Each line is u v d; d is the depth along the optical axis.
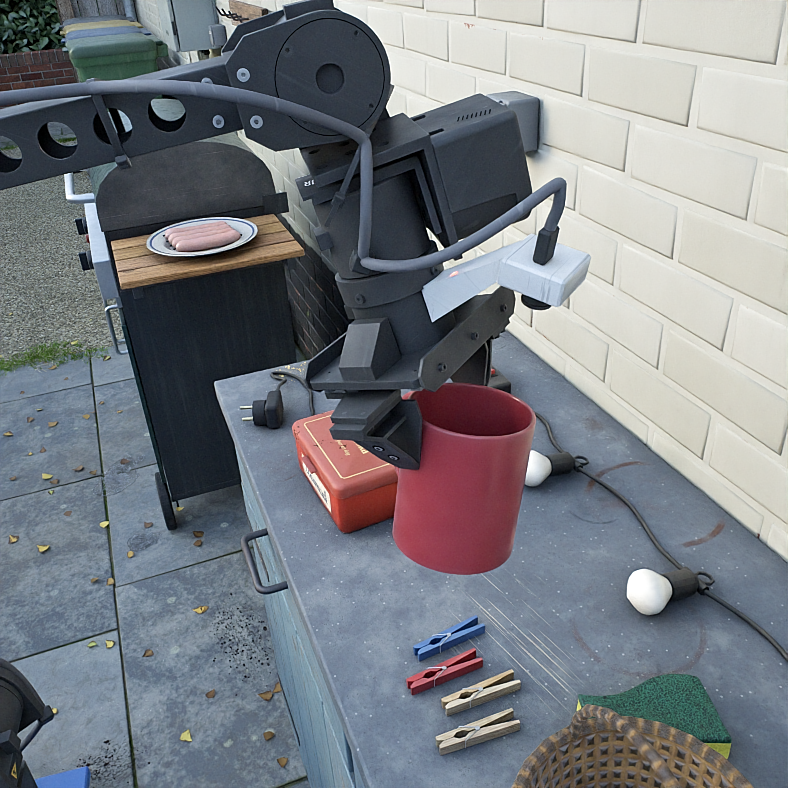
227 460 2.166
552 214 0.375
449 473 0.460
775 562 0.821
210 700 1.724
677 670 0.711
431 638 0.745
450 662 0.720
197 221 1.794
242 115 0.378
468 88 1.261
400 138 0.412
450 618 0.778
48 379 3.055
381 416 0.437
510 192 0.427
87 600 2.010
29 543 2.214
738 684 0.694
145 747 1.632
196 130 0.390
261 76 0.371
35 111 0.370
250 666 1.798
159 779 1.568
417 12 1.382
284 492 0.969
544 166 1.099
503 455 0.458
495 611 0.783
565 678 0.710
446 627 0.769
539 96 1.074
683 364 0.915
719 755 0.521
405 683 0.714
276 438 1.074
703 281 0.854
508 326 1.326
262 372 1.239
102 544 2.195
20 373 3.111
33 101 0.359
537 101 1.067
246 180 1.830
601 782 0.567
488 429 0.528
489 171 0.419
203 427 2.091
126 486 2.423
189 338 1.961
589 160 1.000
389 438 0.472
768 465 0.822
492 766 0.639
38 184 5.625
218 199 1.826
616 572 0.821
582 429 1.053
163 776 1.573
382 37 1.557
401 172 0.421
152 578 2.063
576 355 1.138
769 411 0.802
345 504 0.872
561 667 0.720
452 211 0.425
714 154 0.793
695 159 0.819
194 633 1.892
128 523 2.268
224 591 2.008
